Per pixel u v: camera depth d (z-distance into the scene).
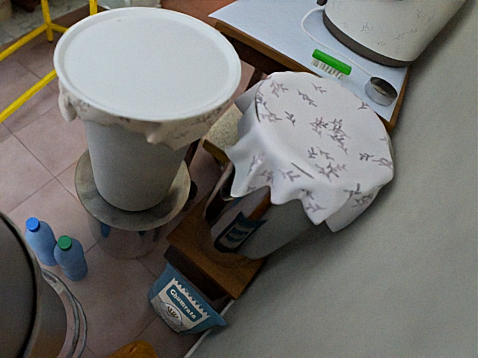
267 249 0.565
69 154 1.205
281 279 0.549
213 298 0.848
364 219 0.379
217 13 0.638
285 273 0.554
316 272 0.415
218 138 1.034
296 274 0.492
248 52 0.622
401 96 0.481
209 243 0.694
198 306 0.623
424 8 0.400
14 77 1.493
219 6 1.903
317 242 0.510
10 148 1.231
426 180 0.272
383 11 0.456
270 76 0.452
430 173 0.271
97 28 0.485
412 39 0.457
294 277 0.490
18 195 1.104
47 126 1.293
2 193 1.110
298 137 0.386
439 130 0.303
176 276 0.639
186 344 0.803
